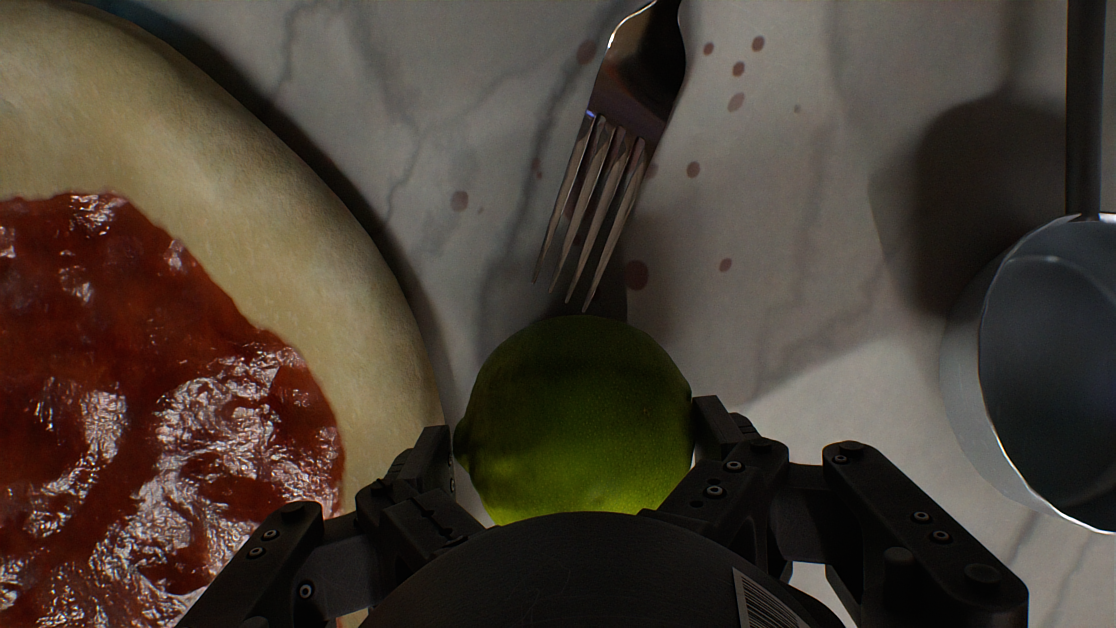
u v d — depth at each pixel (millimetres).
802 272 219
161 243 219
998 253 216
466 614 61
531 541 70
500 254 221
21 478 229
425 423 213
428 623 63
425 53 215
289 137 219
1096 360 211
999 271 187
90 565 231
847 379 222
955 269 217
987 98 212
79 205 219
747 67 213
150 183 214
